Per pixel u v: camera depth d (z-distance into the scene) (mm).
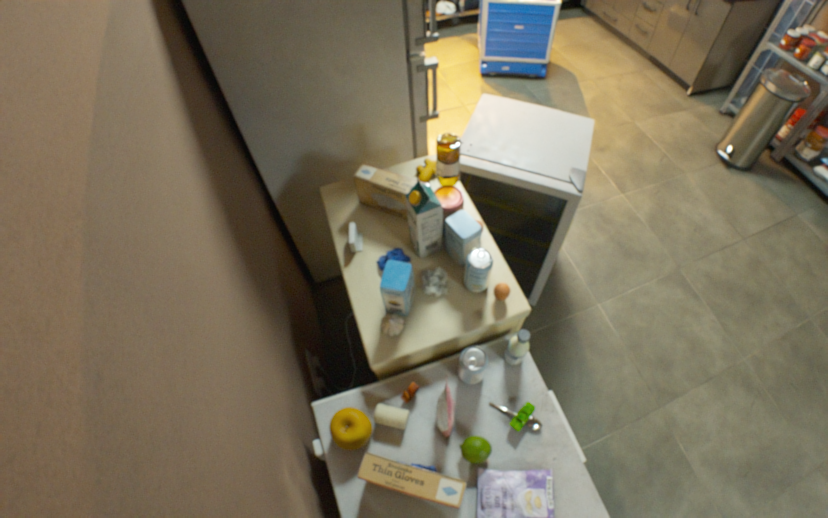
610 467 1554
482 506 793
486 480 821
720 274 2045
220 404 593
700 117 2835
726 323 1879
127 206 490
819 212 2261
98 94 472
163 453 398
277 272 1396
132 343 414
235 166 1206
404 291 886
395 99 1356
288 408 963
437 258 1082
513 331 1089
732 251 2126
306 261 1915
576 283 2069
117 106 520
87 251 378
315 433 1137
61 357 298
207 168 906
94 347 346
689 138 2692
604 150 2630
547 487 791
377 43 1160
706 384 1714
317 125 1331
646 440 1602
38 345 276
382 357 936
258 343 910
